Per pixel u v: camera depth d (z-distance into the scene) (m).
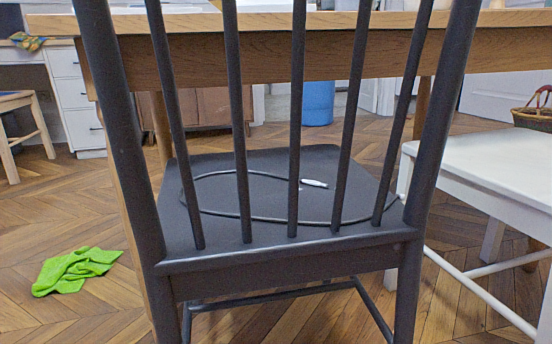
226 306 0.693
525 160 0.717
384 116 3.249
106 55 0.295
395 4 2.911
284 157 0.773
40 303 0.999
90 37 0.285
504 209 0.621
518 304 0.951
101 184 1.842
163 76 0.316
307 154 0.789
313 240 0.454
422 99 1.495
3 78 2.393
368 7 0.320
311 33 0.644
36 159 2.284
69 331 0.898
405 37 0.691
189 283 0.446
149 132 2.430
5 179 1.951
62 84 2.047
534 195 0.560
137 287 1.055
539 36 0.765
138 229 0.387
